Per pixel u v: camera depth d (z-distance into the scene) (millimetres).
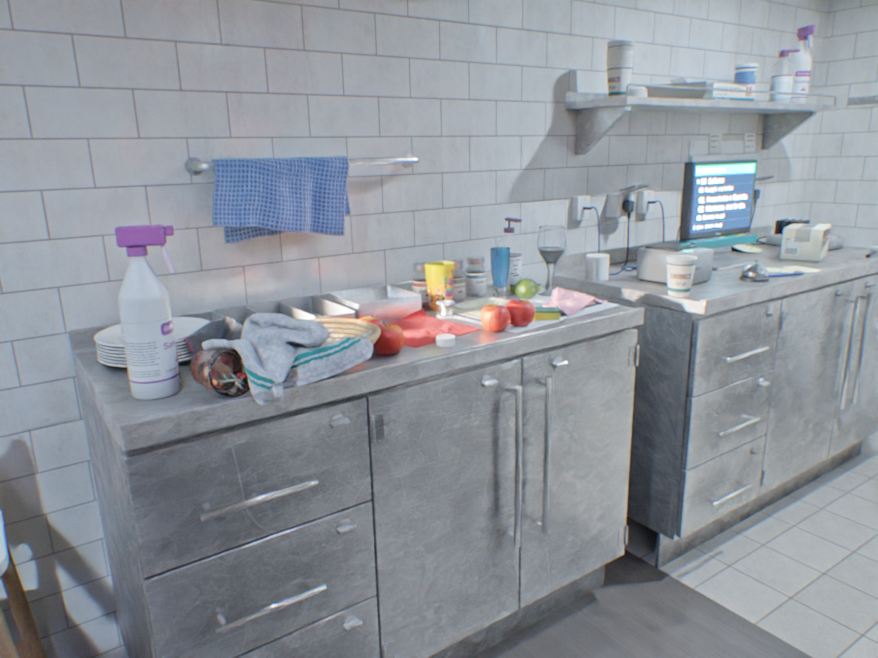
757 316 2048
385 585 1473
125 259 1537
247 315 1674
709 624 1896
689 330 1903
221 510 1165
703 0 2503
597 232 2429
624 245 2530
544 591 1802
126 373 1348
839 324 2381
